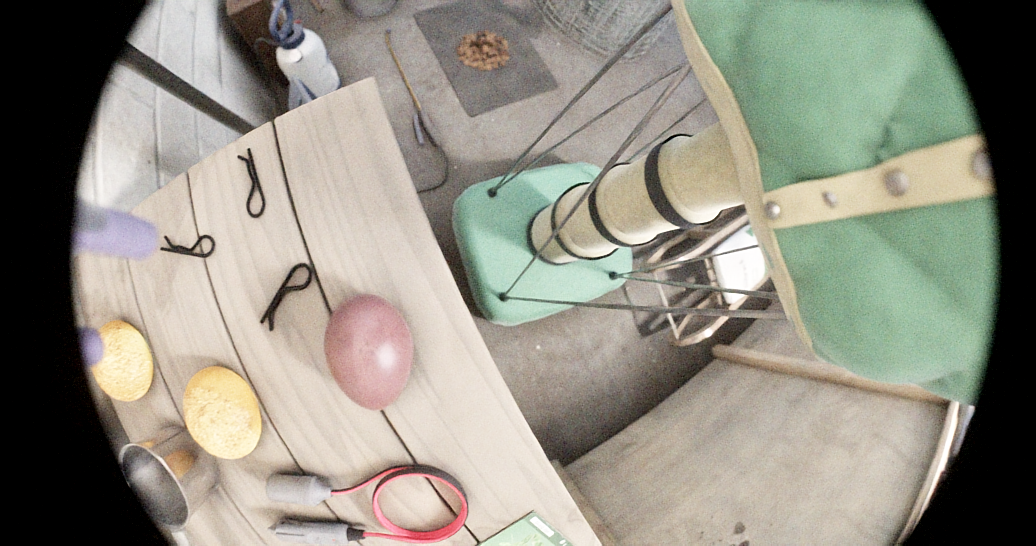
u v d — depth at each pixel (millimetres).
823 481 454
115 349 112
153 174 258
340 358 151
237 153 183
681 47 1398
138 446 107
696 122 1355
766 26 94
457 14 1061
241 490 157
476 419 224
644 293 1187
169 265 158
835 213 97
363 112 217
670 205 356
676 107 1326
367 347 156
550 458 1036
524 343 1046
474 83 1061
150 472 113
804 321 133
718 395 1008
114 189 182
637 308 350
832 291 106
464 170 1035
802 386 783
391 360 165
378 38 972
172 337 154
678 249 1250
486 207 863
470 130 1050
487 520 217
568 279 912
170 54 293
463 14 1068
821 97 84
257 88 715
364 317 162
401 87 990
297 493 156
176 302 159
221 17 487
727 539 472
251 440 155
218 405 140
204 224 172
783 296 151
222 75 497
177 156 319
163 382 147
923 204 57
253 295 183
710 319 1279
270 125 193
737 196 286
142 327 144
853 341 98
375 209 216
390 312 177
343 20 932
